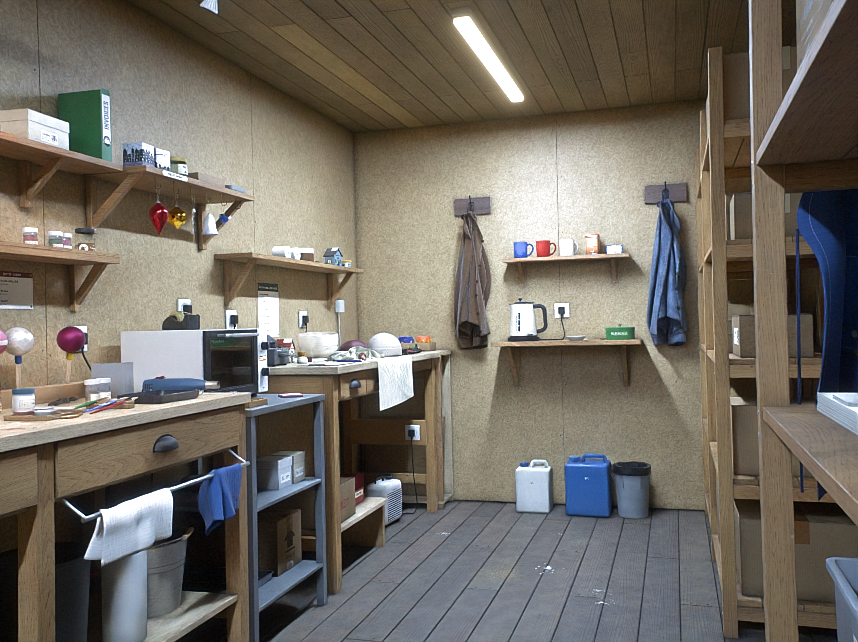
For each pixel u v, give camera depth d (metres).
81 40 2.788
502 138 4.862
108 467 1.958
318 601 3.166
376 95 4.300
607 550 3.826
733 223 2.868
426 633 2.856
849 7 0.651
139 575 2.186
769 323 1.311
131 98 3.031
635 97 4.469
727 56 2.854
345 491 3.543
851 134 1.110
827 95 0.908
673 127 4.592
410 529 4.290
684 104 4.576
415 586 3.364
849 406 1.054
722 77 2.775
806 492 2.707
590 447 4.720
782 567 1.306
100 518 1.879
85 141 2.631
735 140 3.023
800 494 2.712
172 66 3.285
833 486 0.732
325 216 4.683
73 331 2.508
